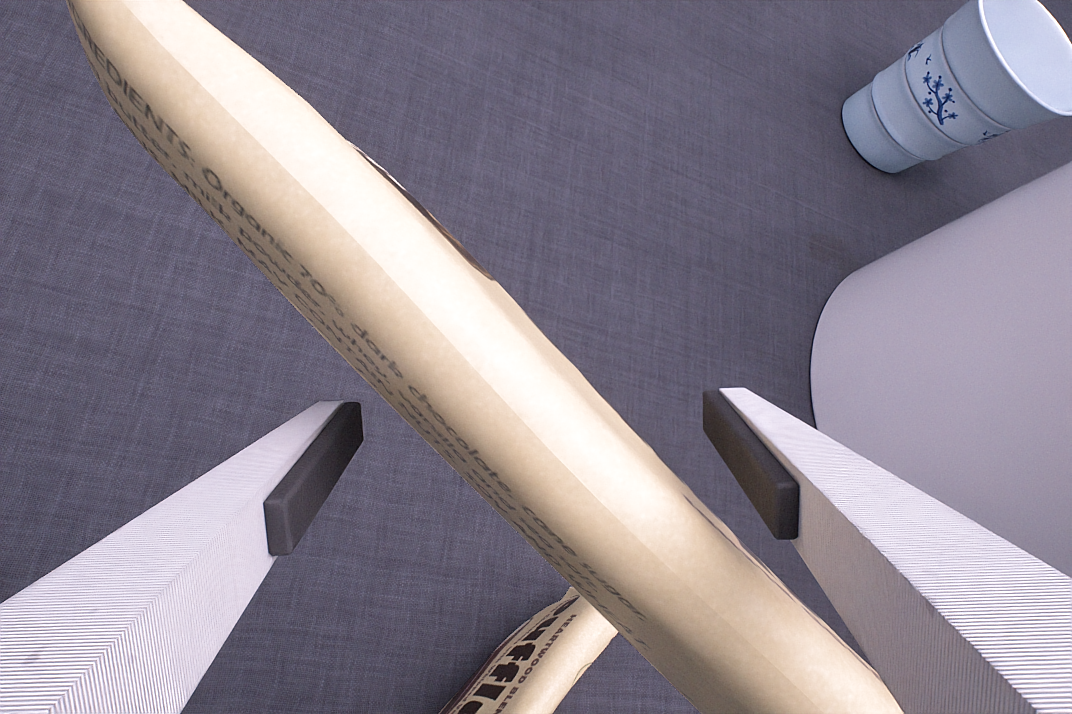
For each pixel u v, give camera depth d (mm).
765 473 75
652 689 319
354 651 270
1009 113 442
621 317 374
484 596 298
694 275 406
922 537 57
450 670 283
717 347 397
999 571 52
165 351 272
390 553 287
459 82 373
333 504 282
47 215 268
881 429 376
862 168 509
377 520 288
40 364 253
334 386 297
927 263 387
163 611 53
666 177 419
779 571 370
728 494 370
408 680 275
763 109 479
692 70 459
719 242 423
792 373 417
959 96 450
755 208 446
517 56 396
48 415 249
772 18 515
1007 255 343
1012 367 324
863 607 59
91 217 275
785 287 436
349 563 279
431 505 300
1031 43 481
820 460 74
